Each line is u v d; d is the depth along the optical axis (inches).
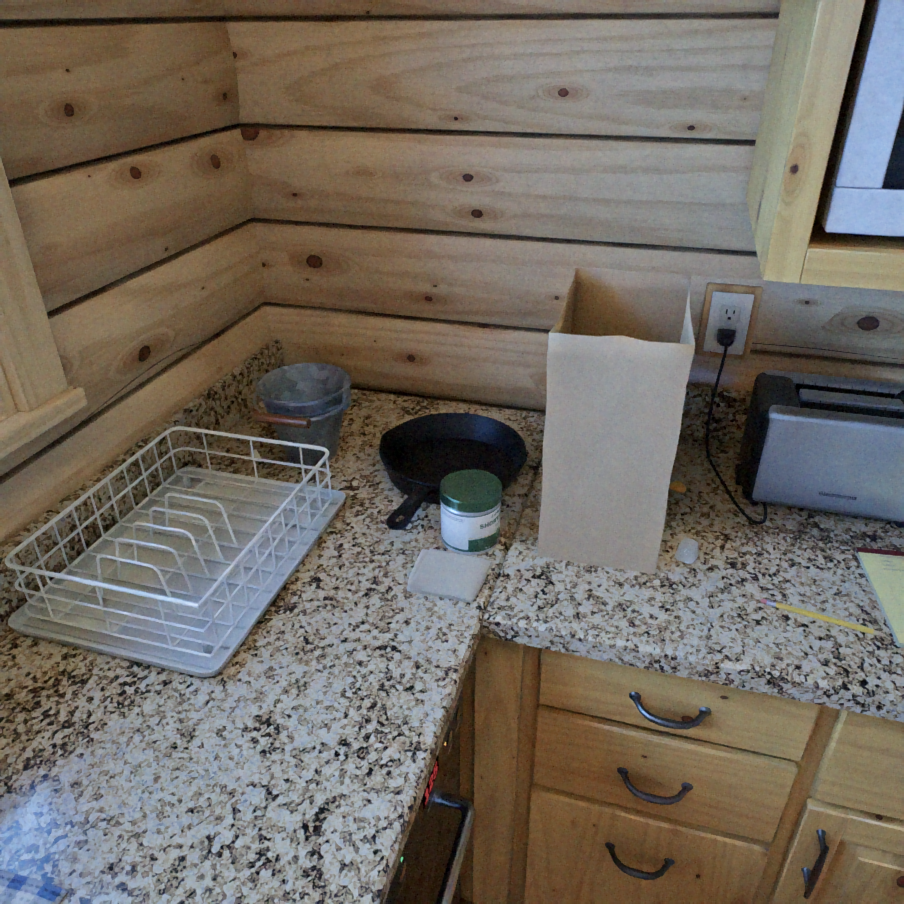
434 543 46.06
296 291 62.49
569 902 53.69
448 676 36.86
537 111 50.44
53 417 40.40
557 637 39.73
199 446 54.96
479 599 41.66
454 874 36.30
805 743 40.26
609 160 50.69
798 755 40.81
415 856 35.16
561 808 48.77
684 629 39.52
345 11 51.14
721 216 50.18
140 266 48.69
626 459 40.21
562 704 44.05
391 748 33.29
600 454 40.56
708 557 44.68
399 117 53.38
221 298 56.96
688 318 40.73
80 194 42.54
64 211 41.41
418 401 62.78
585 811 48.23
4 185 36.23
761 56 45.29
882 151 30.54
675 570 43.67
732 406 55.30
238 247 58.78
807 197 31.72
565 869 51.89
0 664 37.77
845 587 42.28
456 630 39.59
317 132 55.85
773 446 46.26
